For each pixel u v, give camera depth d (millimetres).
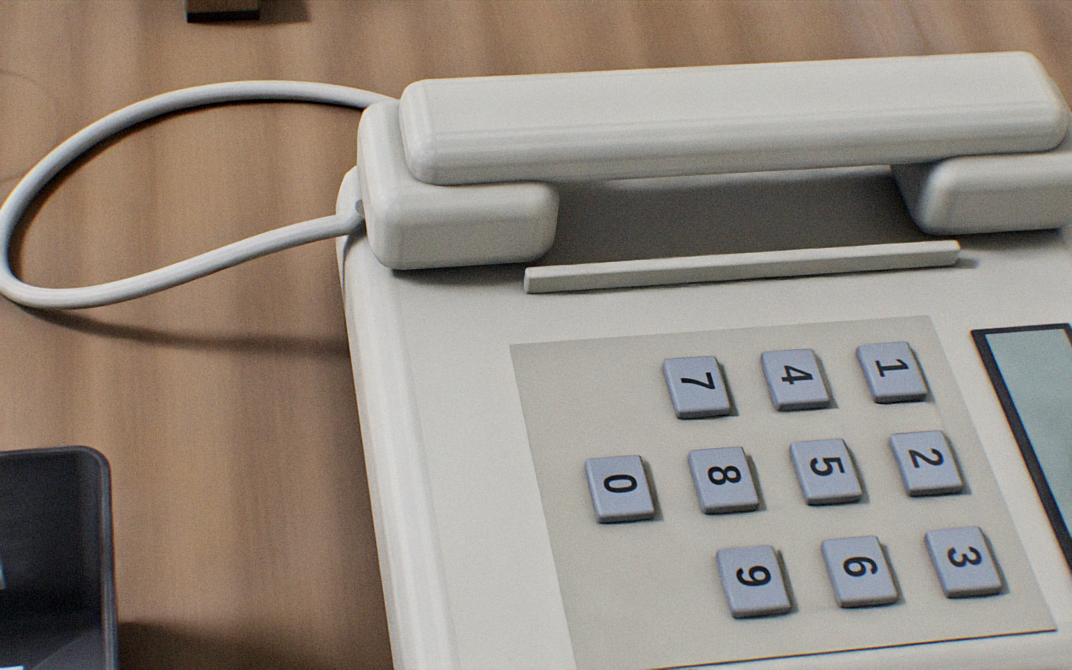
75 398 544
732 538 471
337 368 558
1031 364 514
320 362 559
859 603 459
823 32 677
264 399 549
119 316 566
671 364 503
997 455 495
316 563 513
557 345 509
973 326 525
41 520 464
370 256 528
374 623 502
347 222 530
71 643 486
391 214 503
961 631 458
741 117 514
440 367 501
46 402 542
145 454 533
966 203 532
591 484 476
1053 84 553
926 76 531
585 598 456
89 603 489
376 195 506
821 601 461
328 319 571
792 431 495
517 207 507
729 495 476
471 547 464
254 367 556
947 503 483
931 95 526
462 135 501
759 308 524
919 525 478
